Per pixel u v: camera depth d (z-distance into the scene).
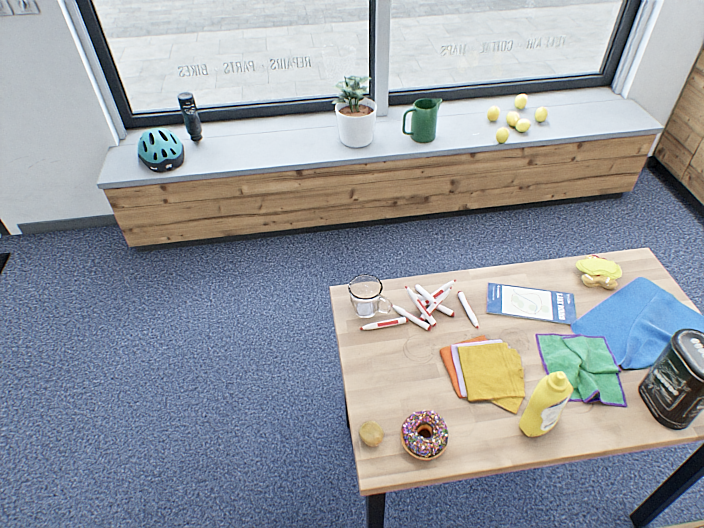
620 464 1.821
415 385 1.213
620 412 1.158
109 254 2.609
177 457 1.859
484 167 2.526
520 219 2.760
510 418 1.151
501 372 1.207
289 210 2.529
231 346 2.199
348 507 1.729
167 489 1.780
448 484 1.779
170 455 1.865
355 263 2.542
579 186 2.714
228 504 1.742
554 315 1.348
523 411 1.163
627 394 1.190
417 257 2.566
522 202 2.732
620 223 2.726
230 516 1.714
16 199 2.579
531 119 2.581
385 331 1.326
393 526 1.686
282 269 2.519
